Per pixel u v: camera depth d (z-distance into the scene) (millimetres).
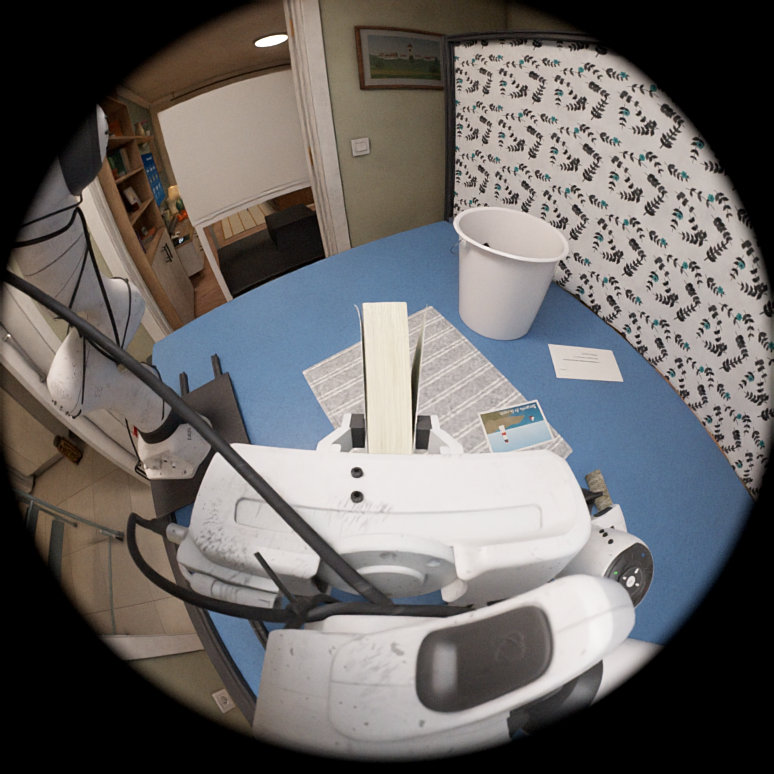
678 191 347
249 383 705
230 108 972
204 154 1094
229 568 100
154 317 1116
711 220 297
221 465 140
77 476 1212
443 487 135
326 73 750
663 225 443
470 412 614
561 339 730
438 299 852
